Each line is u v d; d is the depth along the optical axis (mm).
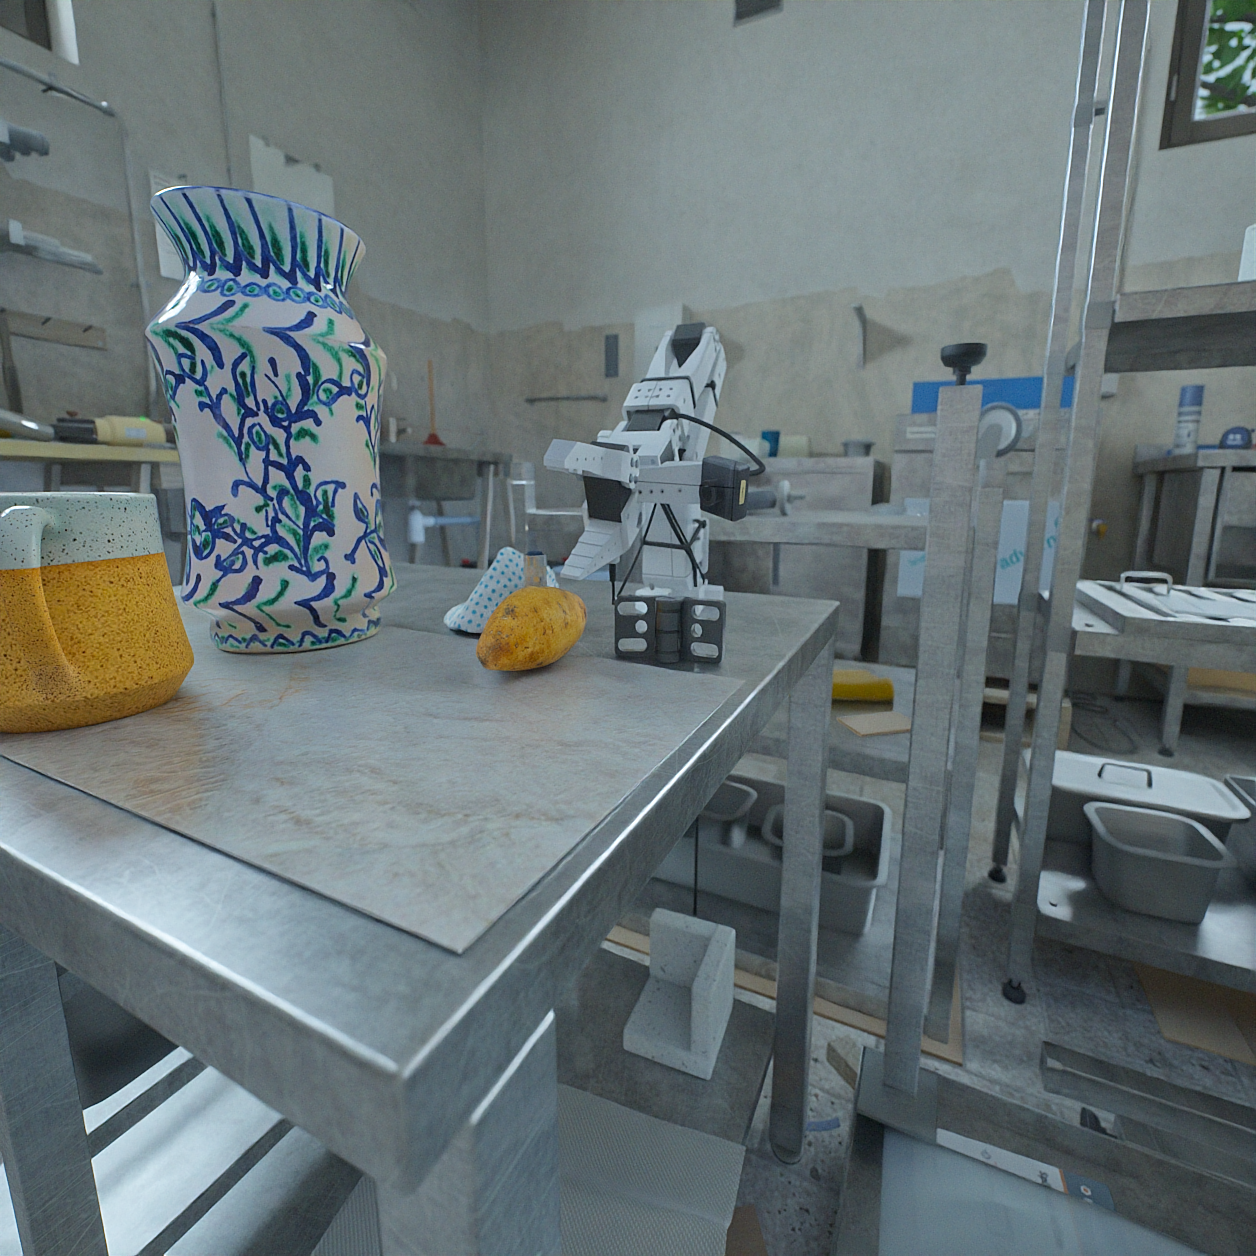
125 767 264
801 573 2583
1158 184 2284
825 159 2749
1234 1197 661
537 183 3377
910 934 703
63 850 208
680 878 1211
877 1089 760
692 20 2906
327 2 2598
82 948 190
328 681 384
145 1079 678
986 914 1214
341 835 215
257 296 402
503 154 3441
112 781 251
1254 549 2200
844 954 1042
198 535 426
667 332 591
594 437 3451
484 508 2932
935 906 1167
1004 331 2553
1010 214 2489
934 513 629
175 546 2239
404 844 211
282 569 426
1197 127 2312
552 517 1083
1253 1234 651
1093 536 2525
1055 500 1929
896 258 2686
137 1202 563
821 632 584
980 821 1560
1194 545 1861
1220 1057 911
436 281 3256
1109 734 2148
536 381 3561
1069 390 1939
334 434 439
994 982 1045
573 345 3424
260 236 403
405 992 152
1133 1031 953
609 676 404
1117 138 794
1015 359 2551
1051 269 2458
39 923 202
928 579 641
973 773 845
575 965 196
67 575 293
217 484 414
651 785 259
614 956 863
